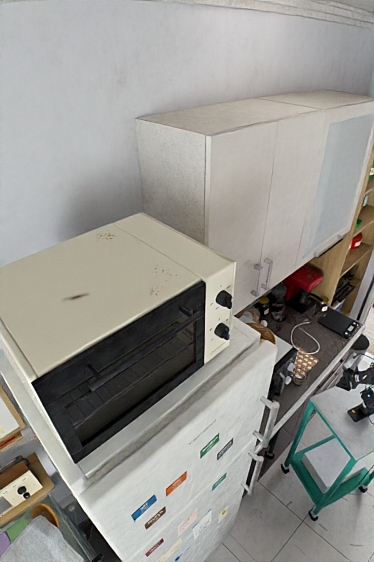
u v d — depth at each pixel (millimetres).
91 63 852
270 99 1321
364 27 1672
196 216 998
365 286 2687
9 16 669
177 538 1098
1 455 1222
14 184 857
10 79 737
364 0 1199
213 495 1147
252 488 1313
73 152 933
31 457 1323
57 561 1161
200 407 760
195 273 695
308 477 1987
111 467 660
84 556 1220
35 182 895
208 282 682
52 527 1269
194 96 1140
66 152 919
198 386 807
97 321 579
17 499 1149
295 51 1399
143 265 716
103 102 927
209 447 865
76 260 733
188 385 806
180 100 1107
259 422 1114
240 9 1098
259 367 864
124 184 1102
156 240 801
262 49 1259
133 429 715
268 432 1034
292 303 2235
